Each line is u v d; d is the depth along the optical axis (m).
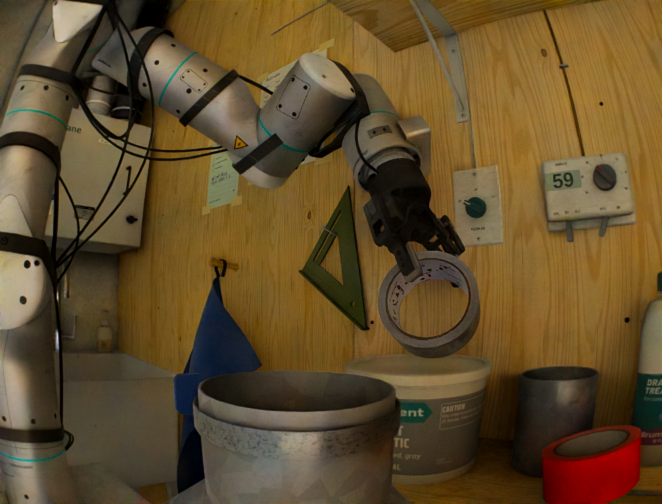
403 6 0.538
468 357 0.494
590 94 0.449
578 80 0.461
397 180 0.480
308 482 0.153
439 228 0.485
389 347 0.636
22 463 0.333
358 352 0.674
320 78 0.481
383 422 0.172
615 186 0.404
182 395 0.224
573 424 0.340
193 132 1.143
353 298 0.673
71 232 1.046
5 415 0.335
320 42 0.816
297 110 0.513
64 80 0.376
